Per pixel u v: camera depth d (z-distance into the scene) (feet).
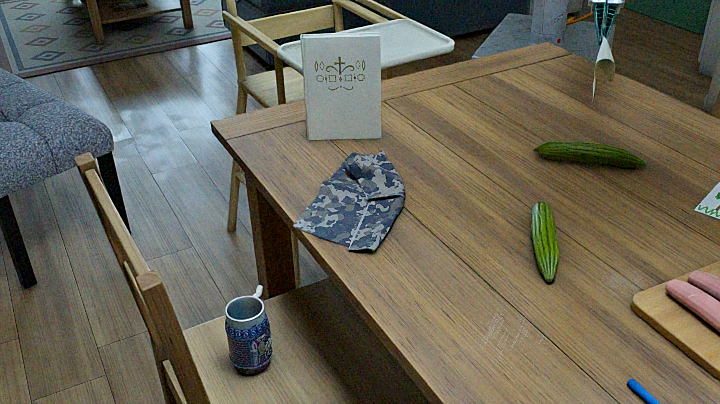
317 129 4.684
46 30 14.194
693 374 2.924
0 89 8.007
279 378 4.255
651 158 4.411
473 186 4.190
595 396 2.840
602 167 4.335
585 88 5.305
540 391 2.869
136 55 12.923
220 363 4.370
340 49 4.397
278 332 4.586
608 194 4.080
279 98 6.286
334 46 4.387
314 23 7.291
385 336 3.185
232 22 6.540
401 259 3.620
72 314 7.085
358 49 4.398
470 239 3.749
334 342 4.497
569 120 4.873
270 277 5.483
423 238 3.767
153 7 13.935
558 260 3.466
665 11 14.202
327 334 4.560
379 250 3.688
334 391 4.159
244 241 8.050
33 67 12.558
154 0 14.317
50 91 11.716
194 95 11.437
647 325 3.172
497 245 3.699
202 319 6.975
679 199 4.018
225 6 13.230
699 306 3.092
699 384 2.879
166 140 10.158
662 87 11.241
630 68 11.908
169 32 13.911
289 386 4.200
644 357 3.011
